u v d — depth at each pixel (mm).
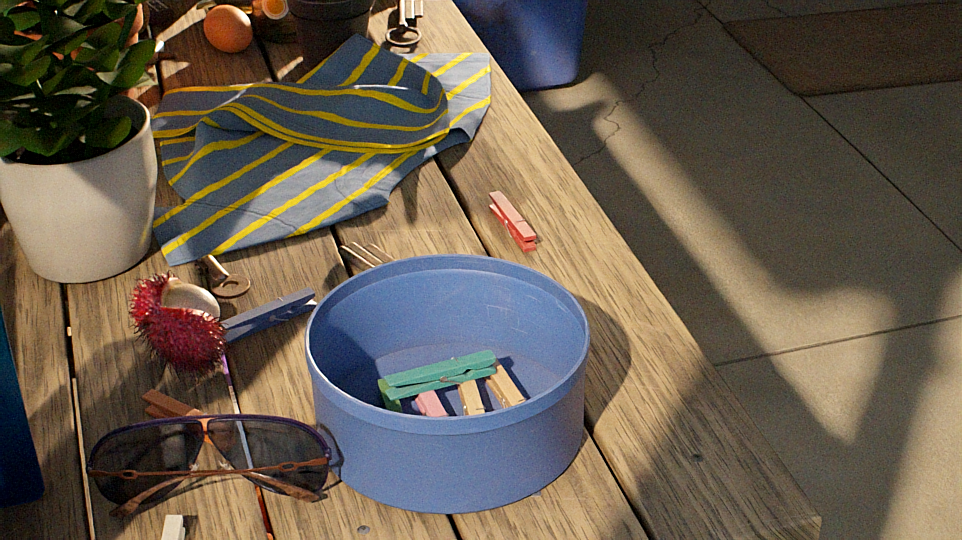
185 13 1425
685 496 871
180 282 953
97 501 829
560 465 871
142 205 1007
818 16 3665
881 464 2241
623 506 860
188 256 1047
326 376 903
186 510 829
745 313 2557
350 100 1234
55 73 976
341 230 1093
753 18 3656
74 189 954
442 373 901
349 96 1237
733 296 2599
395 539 824
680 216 2817
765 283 2641
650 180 2926
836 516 2137
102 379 925
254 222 1090
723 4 3721
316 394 845
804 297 2611
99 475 797
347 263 1069
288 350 965
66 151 974
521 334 954
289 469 819
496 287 941
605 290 1048
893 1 3827
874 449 2270
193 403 911
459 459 817
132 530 811
